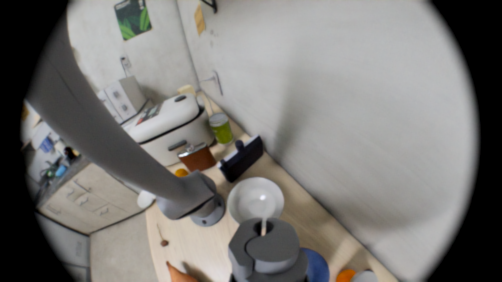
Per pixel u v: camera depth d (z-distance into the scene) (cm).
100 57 38.7
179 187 15.7
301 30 10.8
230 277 5.2
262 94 26.5
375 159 10.2
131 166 7.9
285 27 12.2
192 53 74.9
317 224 21.0
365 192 12.6
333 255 14.6
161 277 12.2
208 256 18.2
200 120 36.7
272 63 18.7
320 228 20.1
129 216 79.2
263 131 35.4
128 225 71.1
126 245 54.0
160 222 24.1
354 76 9.0
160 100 91.5
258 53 20.1
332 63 10.4
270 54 17.8
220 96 59.1
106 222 56.8
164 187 12.5
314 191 25.4
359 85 9.0
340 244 16.0
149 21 47.6
